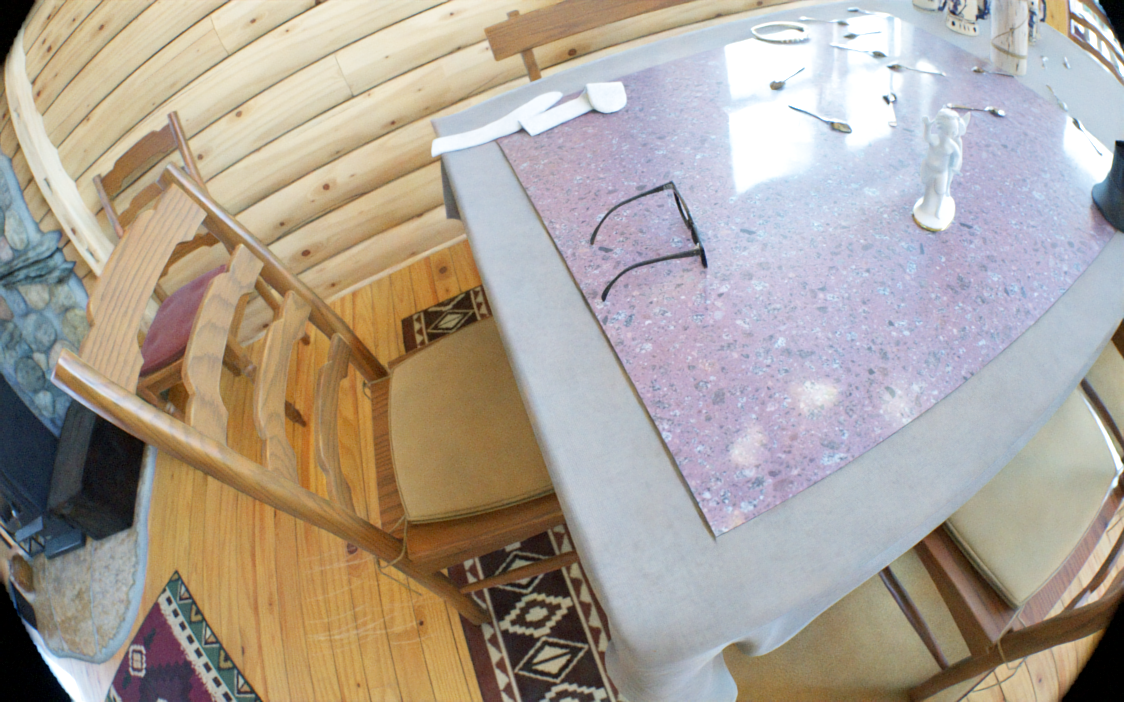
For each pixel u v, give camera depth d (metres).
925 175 0.529
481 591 1.152
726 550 0.392
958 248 0.519
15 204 1.115
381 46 1.518
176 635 1.162
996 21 0.727
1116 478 0.444
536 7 1.595
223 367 2.016
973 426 0.383
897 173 0.633
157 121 1.344
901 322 0.481
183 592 1.277
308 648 1.116
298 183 1.732
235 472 0.514
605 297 0.601
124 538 1.426
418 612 1.149
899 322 0.482
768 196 0.661
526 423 0.824
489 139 0.960
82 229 1.332
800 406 0.456
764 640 0.398
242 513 1.465
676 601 0.374
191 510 1.518
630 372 0.533
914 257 0.530
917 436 0.401
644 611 0.372
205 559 1.364
